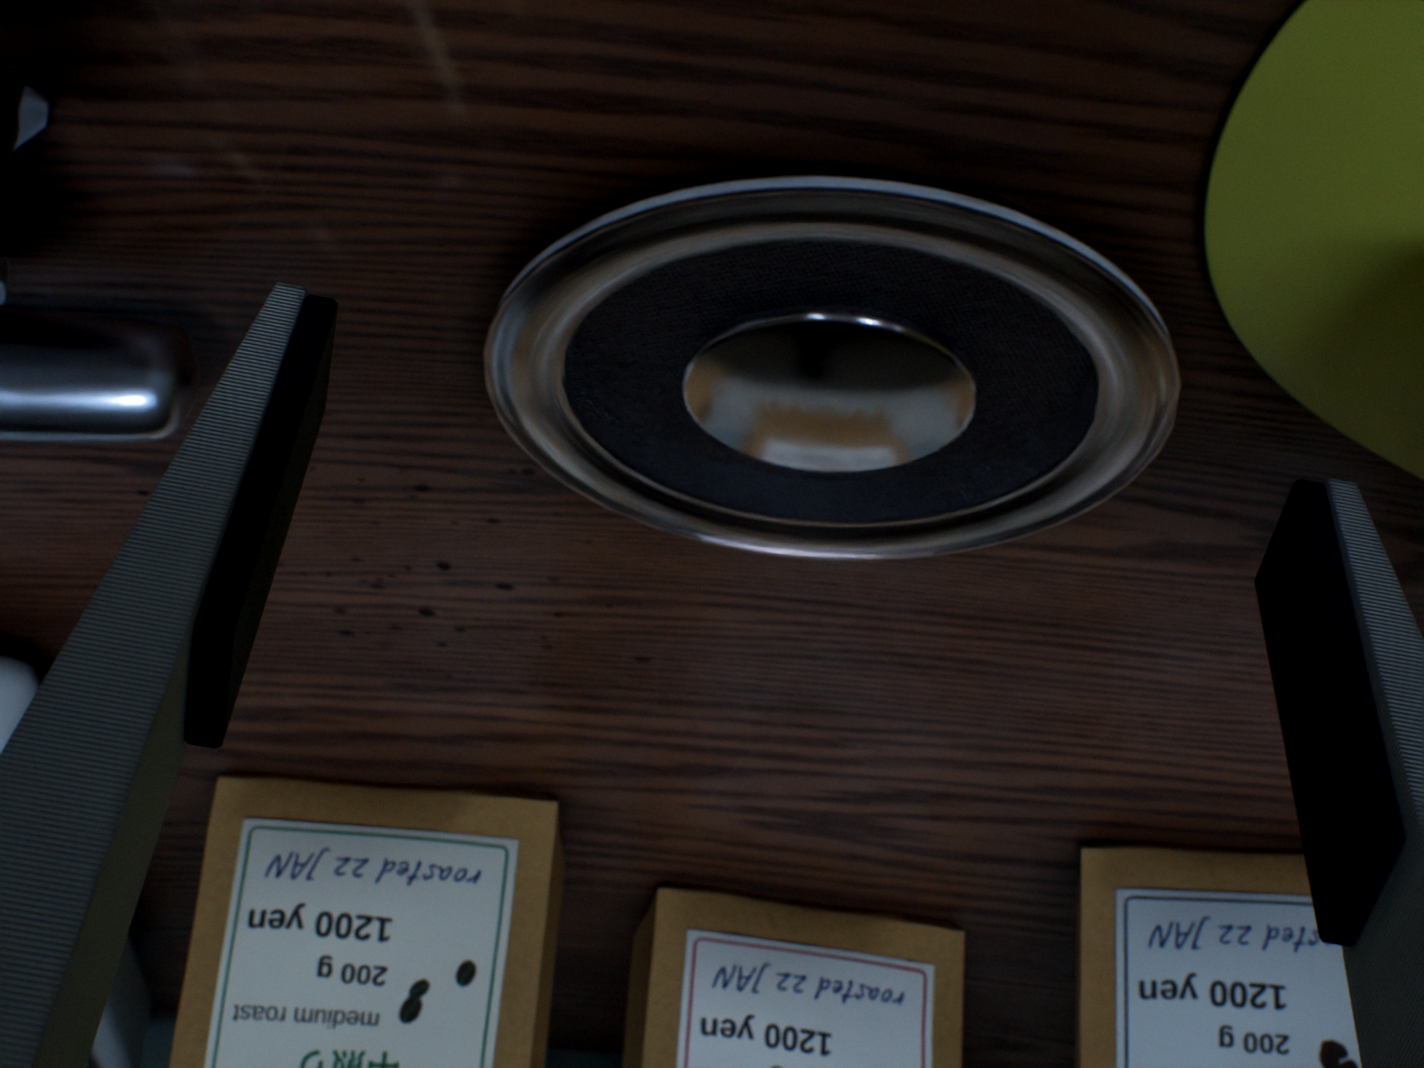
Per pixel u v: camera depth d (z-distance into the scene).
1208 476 0.536
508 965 0.677
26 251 0.494
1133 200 0.456
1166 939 0.685
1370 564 0.154
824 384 0.491
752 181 0.446
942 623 0.601
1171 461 0.531
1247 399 0.509
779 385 0.492
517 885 0.688
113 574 0.132
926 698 0.637
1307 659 0.152
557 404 0.509
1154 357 0.479
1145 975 0.680
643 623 0.612
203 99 0.449
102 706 0.124
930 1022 0.747
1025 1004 0.827
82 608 0.626
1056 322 0.474
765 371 0.489
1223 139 0.434
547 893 0.688
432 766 0.695
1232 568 0.569
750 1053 0.727
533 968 0.677
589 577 0.594
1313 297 0.455
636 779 0.693
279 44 0.435
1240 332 0.477
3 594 0.623
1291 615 0.157
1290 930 0.683
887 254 0.475
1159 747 0.652
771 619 0.606
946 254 0.456
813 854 0.730
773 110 0.441
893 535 0.544
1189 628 0.595
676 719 0.658
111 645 0.127
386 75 0.440
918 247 0.455
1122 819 0.693
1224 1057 0.668
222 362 0.524
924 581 0.584
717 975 0.738
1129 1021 0.676
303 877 0.684
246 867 0.687
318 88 0.444
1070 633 0.601
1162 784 0.671
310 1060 0.662
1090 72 0.426
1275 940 0.682
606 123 0.447
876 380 0.489
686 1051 0.727
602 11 0.422
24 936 0.111
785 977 0.741
